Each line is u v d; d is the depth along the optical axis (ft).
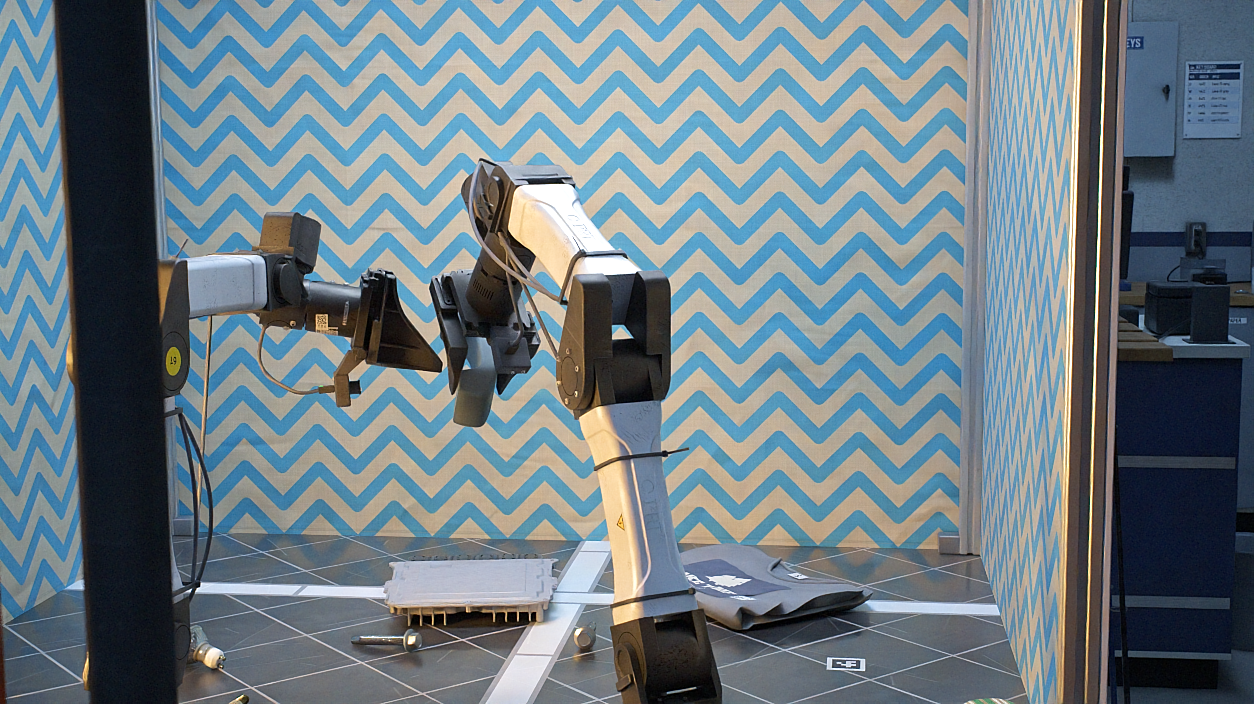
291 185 8.245
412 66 8.089
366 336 6.024
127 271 1.519
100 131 1.497
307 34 8.135
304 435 8.407
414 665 6.362
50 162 7.324
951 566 7.745
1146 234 21.755
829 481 8.093
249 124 8.232
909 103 7.809
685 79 7.928
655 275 4.993
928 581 7.490
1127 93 21.239
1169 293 14.714
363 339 5.904
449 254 8.188
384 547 8.190
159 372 1.557
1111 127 4.158
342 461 8.399
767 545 8.166
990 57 7.639
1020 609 6.204
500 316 5.826
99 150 1.499
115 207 1.509
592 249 5.083
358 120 8.158
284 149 8.225
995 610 7.029
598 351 4.900
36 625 6.933
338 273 8.273
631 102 7.975
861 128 7.853
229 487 8.495
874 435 8.035
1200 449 14.296
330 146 8.194
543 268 8.137
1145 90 21.209
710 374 8.099
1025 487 6.070
